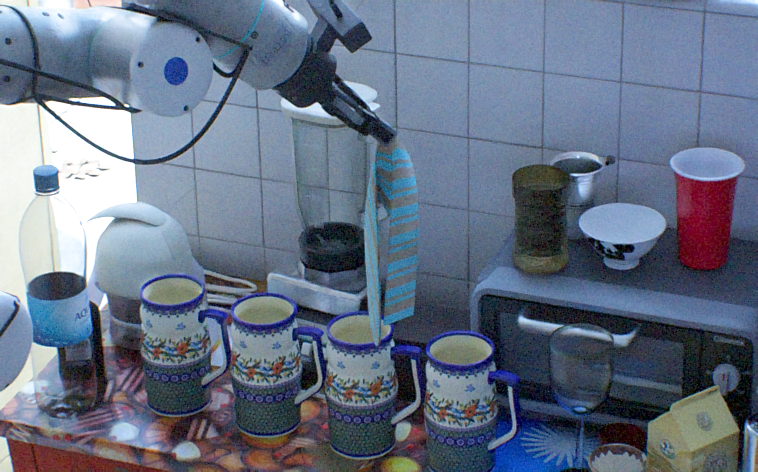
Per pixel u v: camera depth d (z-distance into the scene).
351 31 2.405
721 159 2.801
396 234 2.581
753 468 2.544
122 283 2.986
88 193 5.490
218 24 2.356
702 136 2.895
